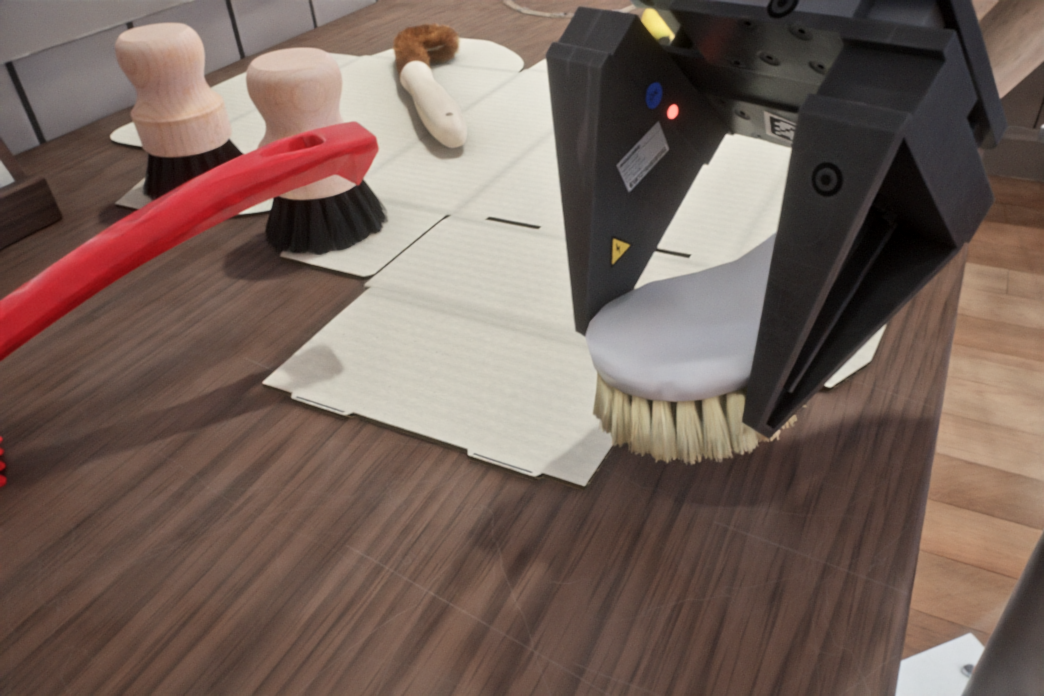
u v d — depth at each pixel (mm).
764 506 293
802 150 192
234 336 399
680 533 285
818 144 188
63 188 555
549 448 319
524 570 276
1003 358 1714
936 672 1141
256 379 370
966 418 1574
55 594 278
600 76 235
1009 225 2162
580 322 278
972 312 1853
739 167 517
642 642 251
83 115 659
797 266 203
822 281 199
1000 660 812
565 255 439
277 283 437
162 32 482
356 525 296
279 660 253
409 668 248
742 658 245
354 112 636
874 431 321
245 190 320
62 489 319
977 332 1792
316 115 425
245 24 784
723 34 220
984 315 1841
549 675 244
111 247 308
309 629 261
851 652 245
